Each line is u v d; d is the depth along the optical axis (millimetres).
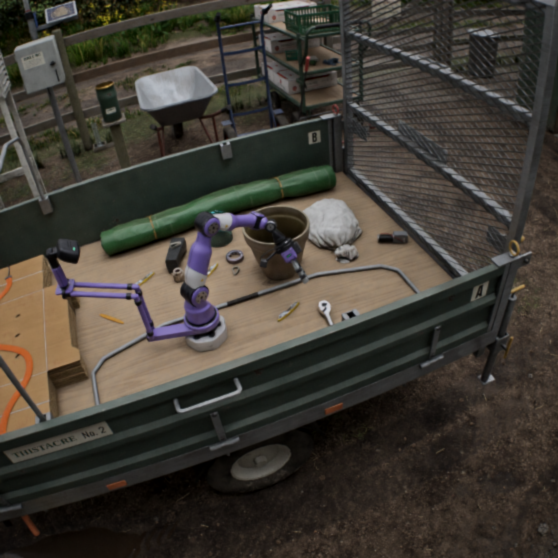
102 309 1835
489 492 1655
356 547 1570
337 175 2421
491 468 1729
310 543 1600
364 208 2180
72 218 2071
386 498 1704
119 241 2028
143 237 2055
